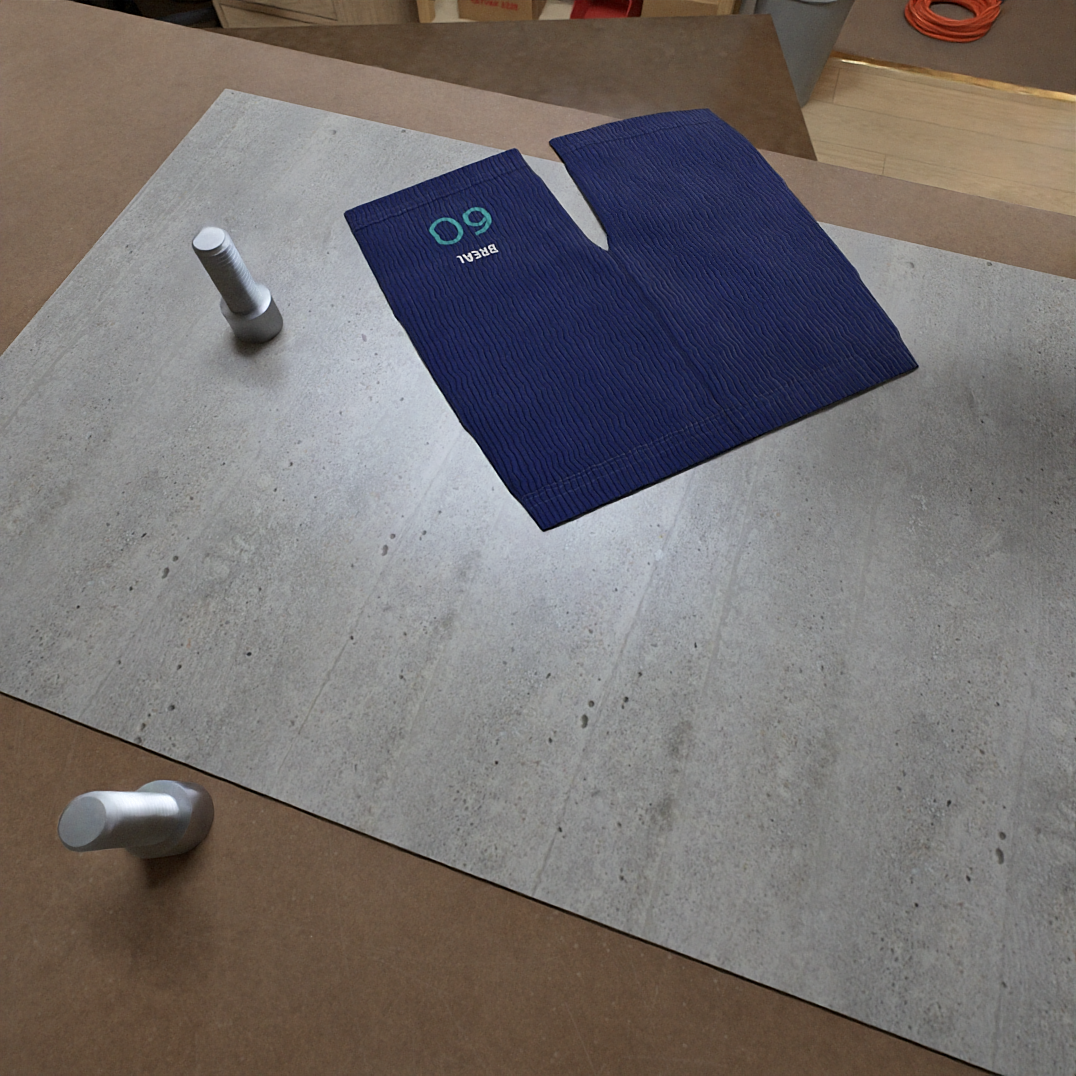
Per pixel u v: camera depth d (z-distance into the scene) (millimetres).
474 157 448
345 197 432
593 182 433
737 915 262
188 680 301
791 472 346
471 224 418
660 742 290
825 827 276
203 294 398
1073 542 330
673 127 460
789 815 278
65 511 337
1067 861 270
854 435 356
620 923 261
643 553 328
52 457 350
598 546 329
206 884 269
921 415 361
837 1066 244
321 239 417
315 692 299
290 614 314
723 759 287
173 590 319
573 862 270
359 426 358
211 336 384
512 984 255
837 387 365
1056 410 363
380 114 471
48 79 488
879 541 330
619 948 260
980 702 297
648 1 1711
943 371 374
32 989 254
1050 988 252
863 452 352
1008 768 285
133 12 2000
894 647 308
